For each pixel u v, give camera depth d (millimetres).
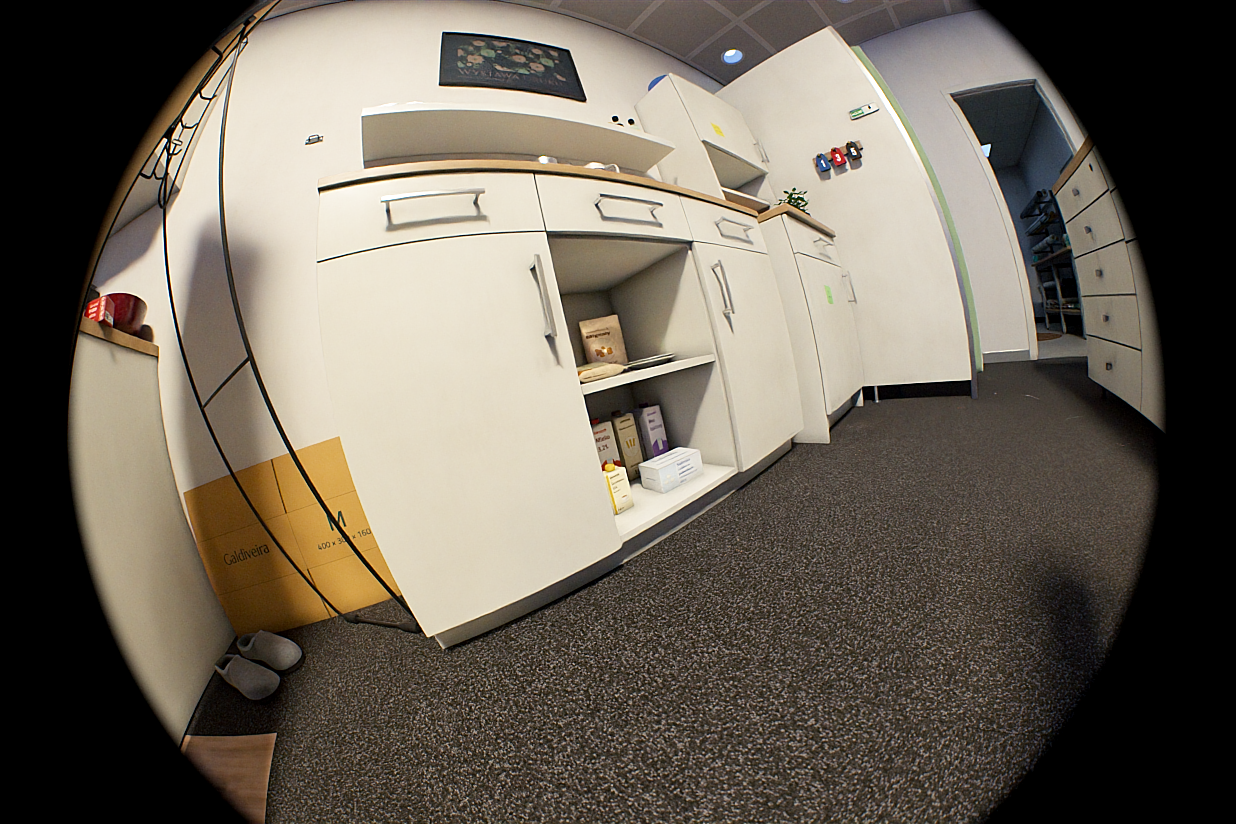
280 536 527
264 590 457
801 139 1189
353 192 354
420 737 268
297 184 522
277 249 527
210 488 406
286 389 587
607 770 233
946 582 306
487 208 495
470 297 488
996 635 161
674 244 774
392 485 417
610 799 191
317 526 598
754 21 1050
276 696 237
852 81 777
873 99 758
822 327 1043
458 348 480
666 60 1478
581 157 1069
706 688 336
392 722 285
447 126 670
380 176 373
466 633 515
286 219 527
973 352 877
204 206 300
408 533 425
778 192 1448
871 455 861
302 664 361
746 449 878
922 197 839
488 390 507
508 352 526
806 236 1048
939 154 1066
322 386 652
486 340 505
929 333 1052
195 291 353
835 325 1136
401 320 427
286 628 466
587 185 611
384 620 572
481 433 500
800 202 1373
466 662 449
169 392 316
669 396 1030
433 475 454
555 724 314
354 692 330
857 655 288
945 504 477
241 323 255
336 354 369
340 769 158
